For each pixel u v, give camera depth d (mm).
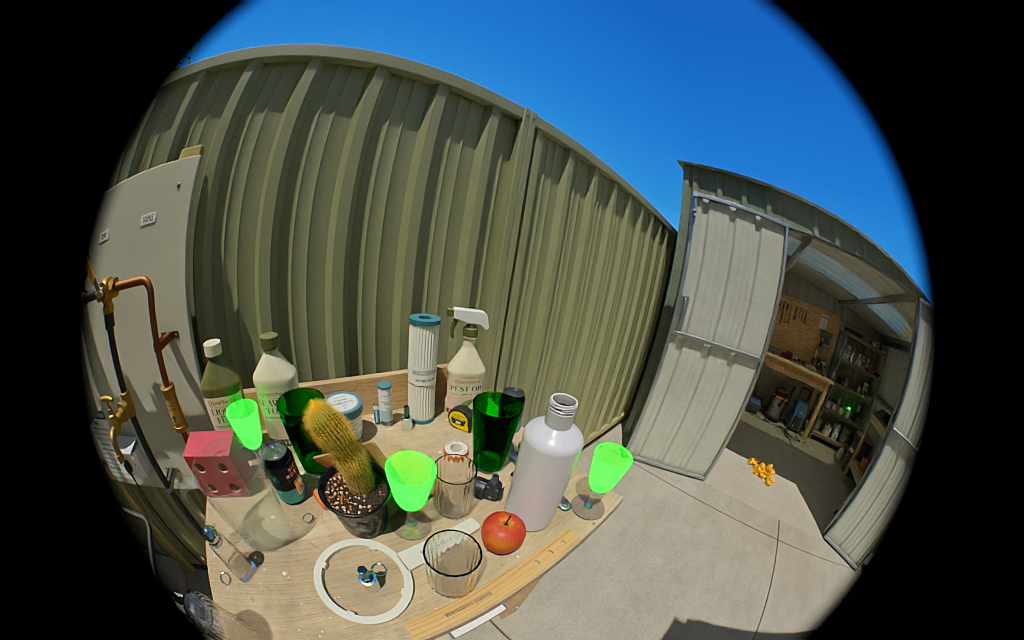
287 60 217
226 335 397
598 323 1438
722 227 1227
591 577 859
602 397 1835
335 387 505
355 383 536
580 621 626
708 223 1272
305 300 527
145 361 169
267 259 418
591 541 1077
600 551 1010
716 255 1289
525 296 1013
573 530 362
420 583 236
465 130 633
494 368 975
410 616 182
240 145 270
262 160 333
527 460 323
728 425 1379
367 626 147
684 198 1539
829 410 1589
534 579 273
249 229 377
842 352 1463
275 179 365
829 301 1789
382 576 229
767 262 1099
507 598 241
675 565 847
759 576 537
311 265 515
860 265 649
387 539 292
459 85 529
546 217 953
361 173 515
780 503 1025
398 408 630
